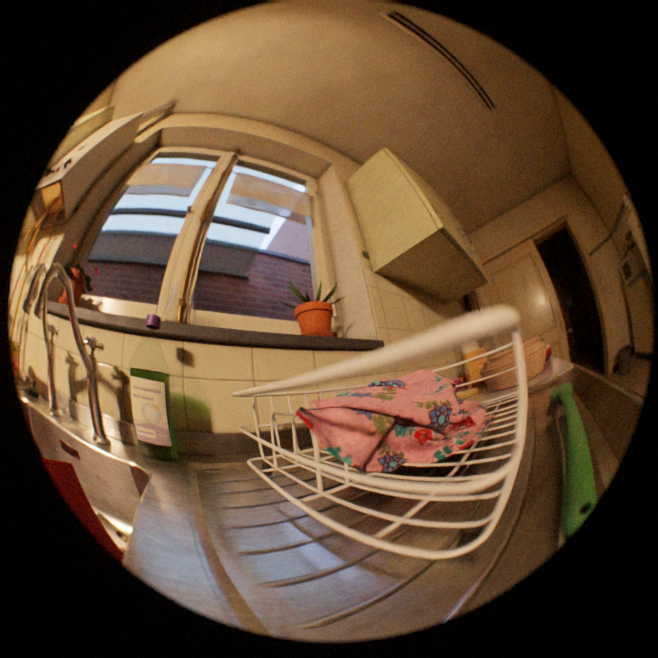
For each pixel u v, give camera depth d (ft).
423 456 0.586
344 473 0.248
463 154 3.607
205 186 2.083
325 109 2.721
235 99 1.826
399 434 0.679
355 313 2.533
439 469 0.542
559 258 8.377
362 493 0.510
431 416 0.588
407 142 3.651
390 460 0.596
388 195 2.453
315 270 2.799
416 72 1.154
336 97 2.369
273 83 1.678
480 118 1.936
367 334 2.342
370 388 0.816
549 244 7.405
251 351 1.377
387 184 2.469
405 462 0.556
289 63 1.098
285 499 0.489
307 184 3.472
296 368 1.537
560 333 3.553
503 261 5.888
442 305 3.716
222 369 1.208
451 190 5.184
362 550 0.194
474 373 2.403
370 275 2.521
